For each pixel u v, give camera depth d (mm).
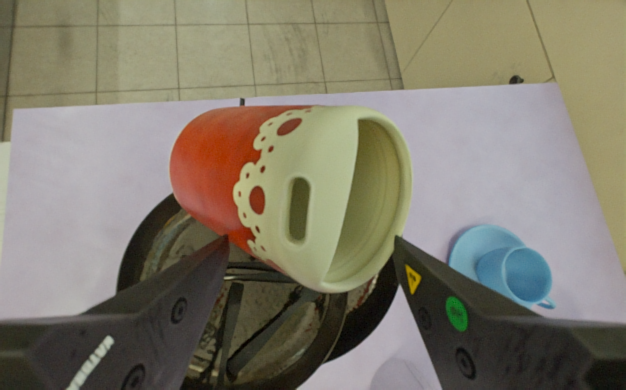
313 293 350
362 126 119
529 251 374
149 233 305
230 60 1312
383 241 130
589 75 562
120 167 397
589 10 550
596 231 477
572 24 582
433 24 1026
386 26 1475
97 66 1222
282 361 323
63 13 1255
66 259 363
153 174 401
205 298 103
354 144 87
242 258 356
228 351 283
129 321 66
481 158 478
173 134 418
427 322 95
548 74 641
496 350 66
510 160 485
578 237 470
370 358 386
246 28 1361
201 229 348
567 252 461
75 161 391
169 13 1324
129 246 268
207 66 1290
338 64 1385
